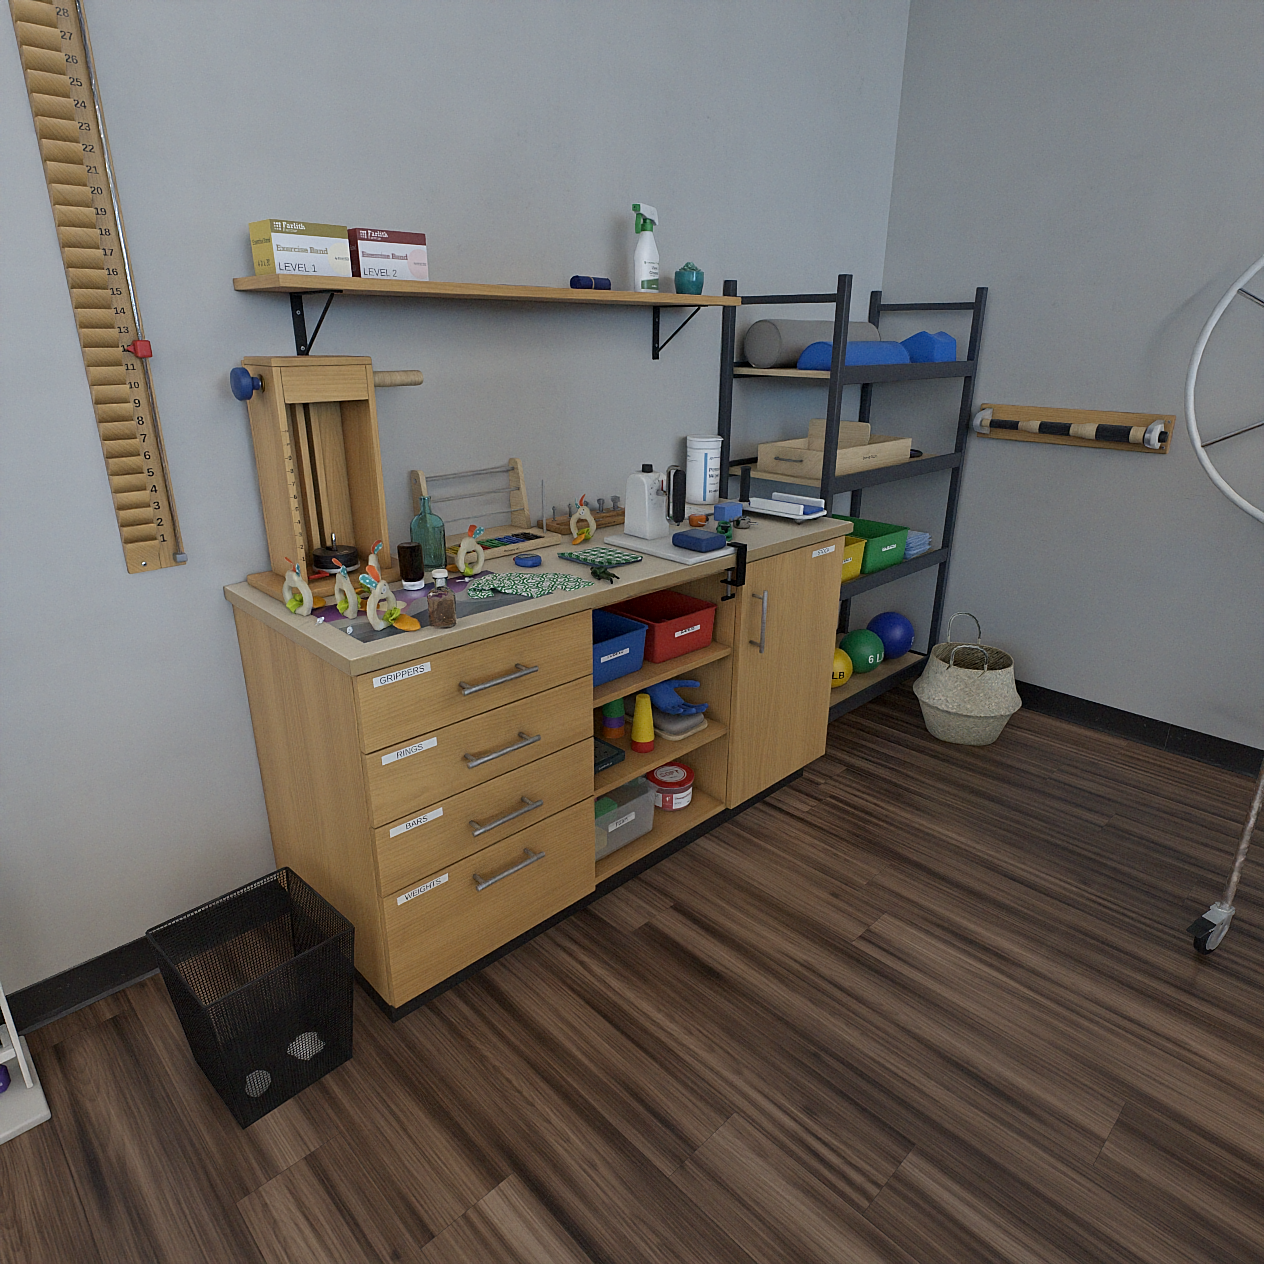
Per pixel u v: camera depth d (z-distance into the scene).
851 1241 1.294
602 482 2.408
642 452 2.493
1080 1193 1.369
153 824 1.749
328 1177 1.387
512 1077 1.575
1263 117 2.281
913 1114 1.506
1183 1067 1.606
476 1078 1.573
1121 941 1.939
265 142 1.581
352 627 1.484
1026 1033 1.682
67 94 1.344
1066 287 2.724
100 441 1.511
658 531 2.078
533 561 1.866
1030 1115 1.505
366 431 1.696
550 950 1.899
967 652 2.995
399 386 1.894
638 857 2.077
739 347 2.684
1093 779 2.645
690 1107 1.516
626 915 2.015
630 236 2.257
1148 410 2.638
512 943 1.887
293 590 1.629
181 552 1.625
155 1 1.412
